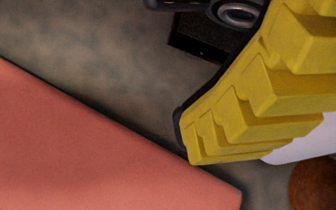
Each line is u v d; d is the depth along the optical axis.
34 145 0.332
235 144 0.146
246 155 0.159
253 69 0.127
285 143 0.153
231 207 0.374
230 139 0.138
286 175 0.419
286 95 0.122
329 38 0.110
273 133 0.140
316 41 0.109
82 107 0.350
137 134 0.363
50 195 0.329
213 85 0.149
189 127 0.158
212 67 0.414
